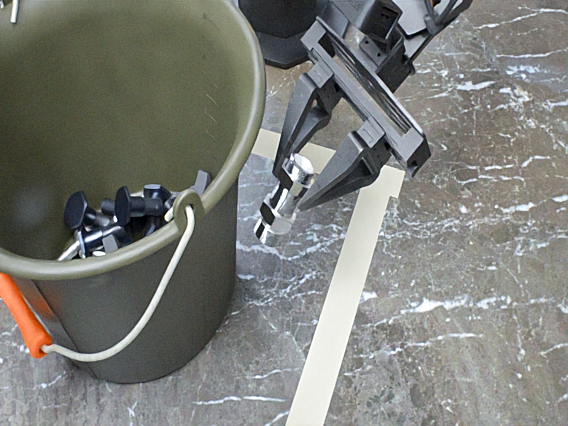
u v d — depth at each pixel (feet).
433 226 2.809
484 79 3.213
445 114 3.114
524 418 2.379
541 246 2.732
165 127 2.772
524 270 2.681
